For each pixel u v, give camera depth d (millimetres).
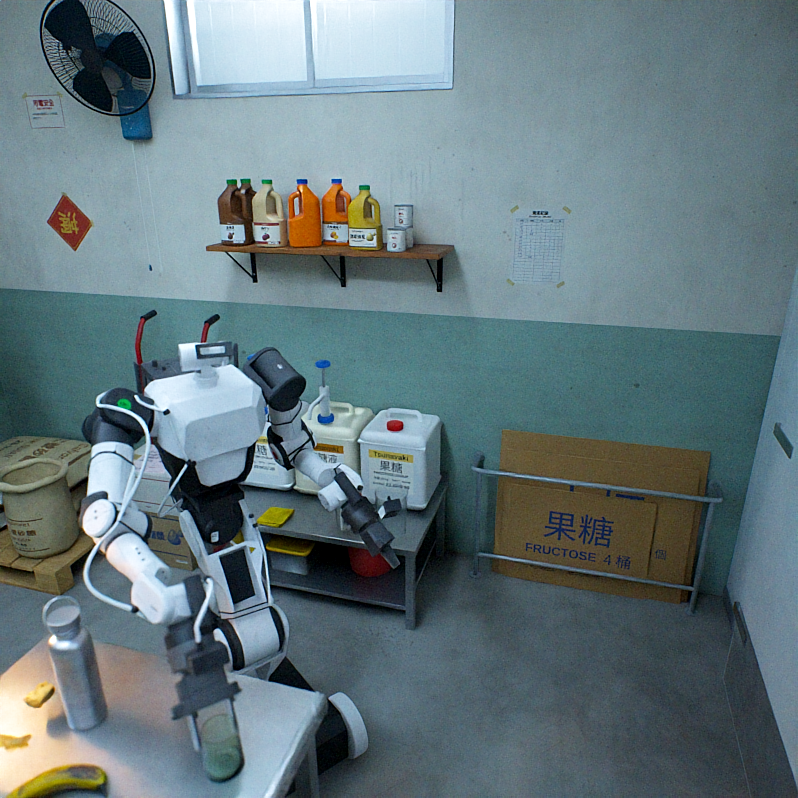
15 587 2901
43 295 3314
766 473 2367
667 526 2694
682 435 2610
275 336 2999
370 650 2514
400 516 2700
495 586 2883
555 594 2827
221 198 2554
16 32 2834
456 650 2510
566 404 2706
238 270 2933
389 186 2597
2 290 3382
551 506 2811
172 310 3115
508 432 2817
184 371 1648
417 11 2415
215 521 1717
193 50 2747
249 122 2672
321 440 2731
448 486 3015
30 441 3420
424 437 2623
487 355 2730
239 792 1102
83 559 3101
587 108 2293
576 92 2285
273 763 1154
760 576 2024
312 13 2525
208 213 2875
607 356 2585
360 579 2778
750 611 2091
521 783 1975
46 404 3582
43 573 2813
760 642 1960
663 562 2734
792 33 2051
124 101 2720
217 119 2707
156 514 2928
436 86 2407
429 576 2955
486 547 3074
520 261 2551
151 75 2723
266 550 2989
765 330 2381
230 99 2660
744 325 2396
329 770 2022
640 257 2417
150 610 1182
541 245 2506
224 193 2554
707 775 1996
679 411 2579
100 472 1381
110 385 3398
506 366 2723
